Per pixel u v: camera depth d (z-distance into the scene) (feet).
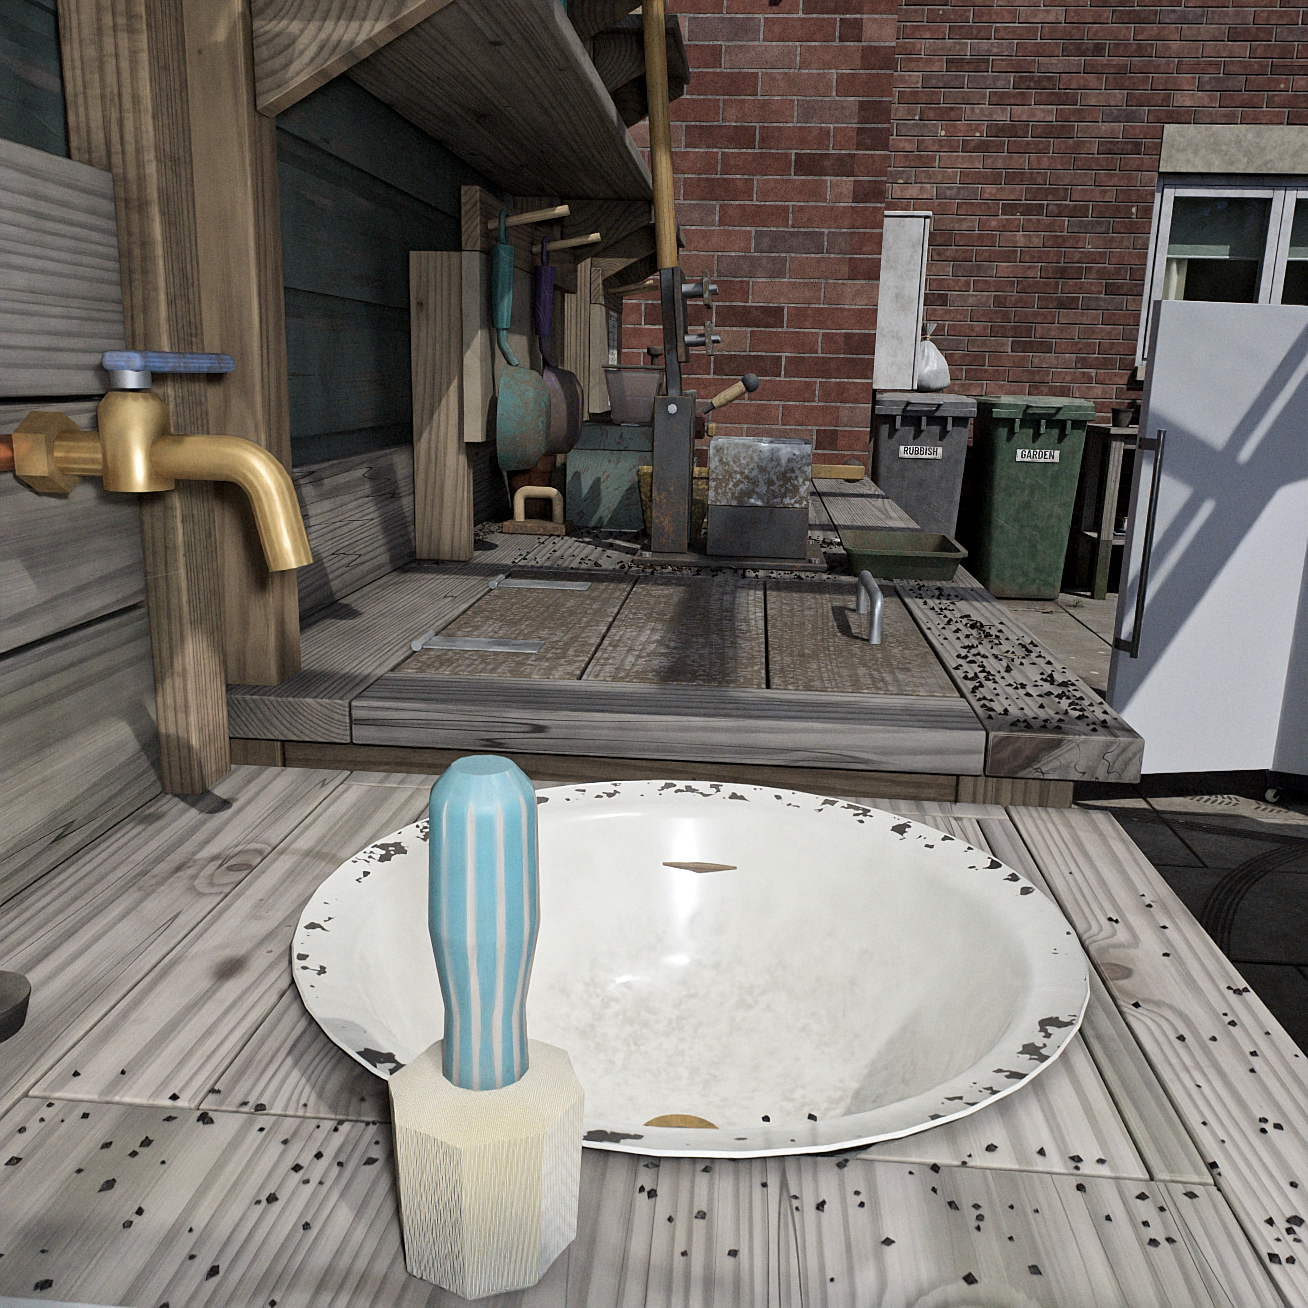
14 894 1.753
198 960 1.590
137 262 1.973
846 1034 1.990
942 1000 1.841
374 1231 1.102
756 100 11.704
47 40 2.088
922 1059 1.831
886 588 3.775
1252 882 8.494
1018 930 1.736
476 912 0.963
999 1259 1.089
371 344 3.850
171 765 2.183
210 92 2.187
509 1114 0.994
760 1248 1.094
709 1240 1.103
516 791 0.965
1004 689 2.581
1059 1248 1.104
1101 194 19.617
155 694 2.153
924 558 3.913
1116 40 19.079
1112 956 1.670
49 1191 1.143
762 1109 1.910
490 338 3.993
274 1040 1.410
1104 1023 1.495
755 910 2.147
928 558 3.912
